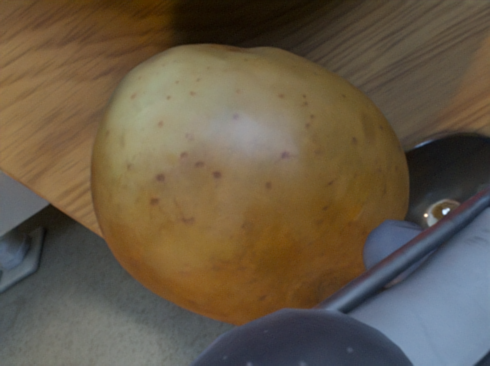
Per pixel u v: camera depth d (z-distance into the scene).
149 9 0.160
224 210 0.132
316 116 0.135
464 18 0.184
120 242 0.141
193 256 0.137
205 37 0.170
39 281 0.780
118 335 0.632
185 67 0.134
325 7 0.171
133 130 0.130
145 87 0.133
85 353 0.644
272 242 0.139
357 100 0.147
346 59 0.185
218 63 0.135
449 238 0.057
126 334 0.626
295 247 0.144
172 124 0.128
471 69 0.199
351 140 0.140
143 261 0.141
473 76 0.201
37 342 0.703
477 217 0.056
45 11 0.154
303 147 0.132
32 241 0.831
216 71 0.133
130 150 0.130
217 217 0.133
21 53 0.161
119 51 0.167
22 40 0.158
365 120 0.146
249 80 0.132
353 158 0.140
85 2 0.155
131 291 0.664
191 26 0.166
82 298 0.706
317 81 0.141
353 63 0.187
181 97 0.129
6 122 0.175
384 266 0.050
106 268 0.715
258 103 0.130
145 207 0.132
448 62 0.195
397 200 0.159
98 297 0.690
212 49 0.143
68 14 0.156
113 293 0.679
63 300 0.725
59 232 0.826
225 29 0.169
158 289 0.150
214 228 0.134
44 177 0.192
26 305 0.763
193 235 0.134
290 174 0.132
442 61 0.194
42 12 0.154
